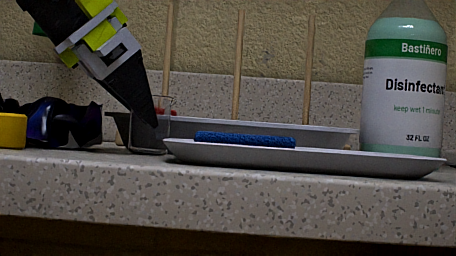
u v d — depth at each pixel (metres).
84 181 0.525
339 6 1.164
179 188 0.524
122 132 0.785
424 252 0.877
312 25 1.021
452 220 0.521
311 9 1.164
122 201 0.524
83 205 0.525
